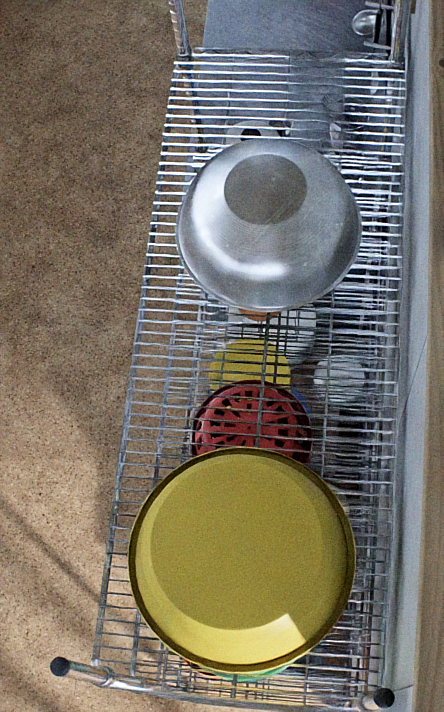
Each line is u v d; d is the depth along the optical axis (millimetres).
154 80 3845
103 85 3858
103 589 1528
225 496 1429
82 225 3630
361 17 2392
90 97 3842
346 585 1489
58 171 3727
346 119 2576
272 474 1435
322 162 1584
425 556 1056
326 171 1572
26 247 3617
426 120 1501
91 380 3401
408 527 1403
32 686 3037
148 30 3942
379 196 2307
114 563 3161
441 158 1235
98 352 3437
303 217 1522
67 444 3324
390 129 2043
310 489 1442
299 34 2789
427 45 1531
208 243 1554
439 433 1105
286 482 1429
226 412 1857
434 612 1033
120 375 3398
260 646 1395
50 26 4000
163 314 3468
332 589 1431
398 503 1615
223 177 1556
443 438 1103
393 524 1687
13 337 3488
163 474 3256
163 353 3414
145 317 3470
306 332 2680
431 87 1278
